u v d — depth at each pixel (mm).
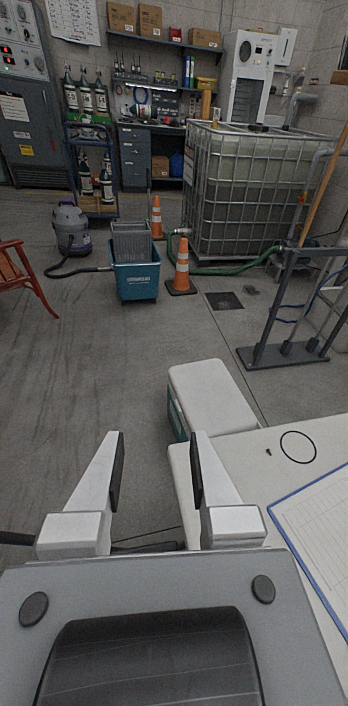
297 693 61
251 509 98
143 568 77
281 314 2406
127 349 1931
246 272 2934
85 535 87
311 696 61
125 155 4388
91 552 87
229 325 2227
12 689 59
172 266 2895
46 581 73
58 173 4360
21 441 1388
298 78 4680
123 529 1147
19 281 1804
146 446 1423
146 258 2266
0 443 1372
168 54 4255
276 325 2281
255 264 2754
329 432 686
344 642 424
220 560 80
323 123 2673
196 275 2793
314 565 481
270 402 1693
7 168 4561
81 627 61
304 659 65
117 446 123
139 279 2115
